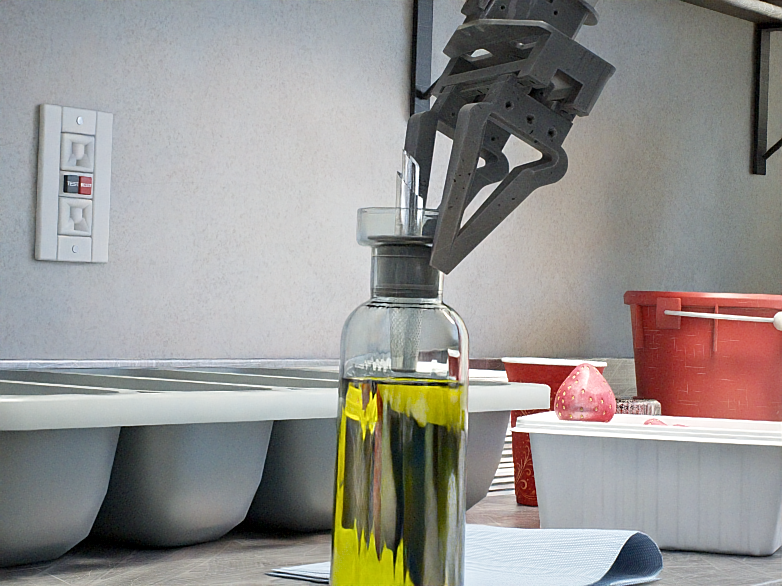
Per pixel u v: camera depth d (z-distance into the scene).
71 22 1.425
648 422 1.213
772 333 1.847
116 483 1.087
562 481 1.208
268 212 1.605
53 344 1.418
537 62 0.845
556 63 0.848
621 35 2.050
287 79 1.621
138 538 1.098
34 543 1.003
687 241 2.173
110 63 1.458
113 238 1.464
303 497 1.181
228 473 1.107
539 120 0.871
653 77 2.105
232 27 1.565
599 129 2.018
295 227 1.633
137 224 1.484
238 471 1.114
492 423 1.313
